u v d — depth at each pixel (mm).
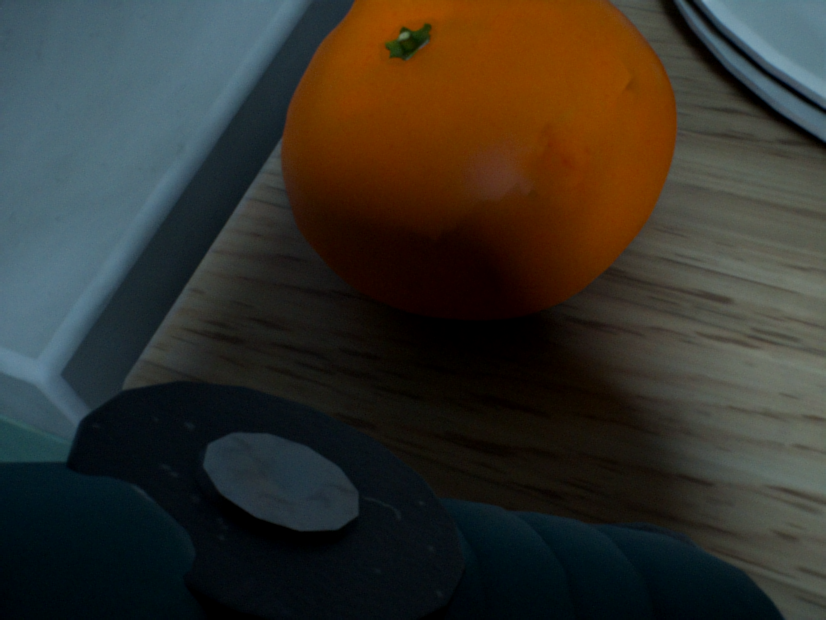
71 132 287
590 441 207
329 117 200
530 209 187
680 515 197
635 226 202
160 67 293
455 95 189
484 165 186
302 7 299
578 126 188
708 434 203
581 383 213
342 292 234
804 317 212
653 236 227
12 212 276
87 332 258
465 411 214
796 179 228
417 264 195
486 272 193
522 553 50
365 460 52
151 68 294
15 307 261
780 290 216
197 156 278
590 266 199
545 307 205
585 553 53
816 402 203
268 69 293
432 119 189
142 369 233
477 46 193
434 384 219
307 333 230
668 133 203
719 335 213
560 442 208
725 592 55
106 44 301
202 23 299
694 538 194
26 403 271
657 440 204
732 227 225
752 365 209
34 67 302
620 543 56
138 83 292
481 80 189
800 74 205
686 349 213
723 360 210
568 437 208
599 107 189
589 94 189
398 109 193
